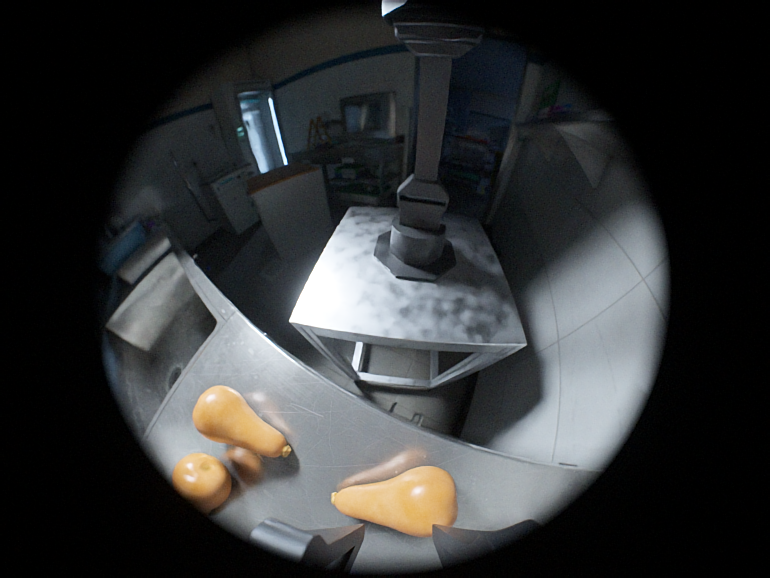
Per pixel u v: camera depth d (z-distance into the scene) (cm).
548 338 41.8
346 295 34.9
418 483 8.8
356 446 14.4
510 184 134.1
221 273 157.3
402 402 87.0
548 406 29.0
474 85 325.7
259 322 119.6
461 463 12.5
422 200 32.0
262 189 105.3
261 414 15.7
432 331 29.6
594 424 14.2
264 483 10.4
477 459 12.5
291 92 142.1
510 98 331.0
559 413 24.3
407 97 118.9
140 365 27.3
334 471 12.4
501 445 37.0
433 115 17.5
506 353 31.0
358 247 44.5
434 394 88.9
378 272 38.7
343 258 41.9
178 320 46.5
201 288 28.9
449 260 39.7
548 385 33.0
